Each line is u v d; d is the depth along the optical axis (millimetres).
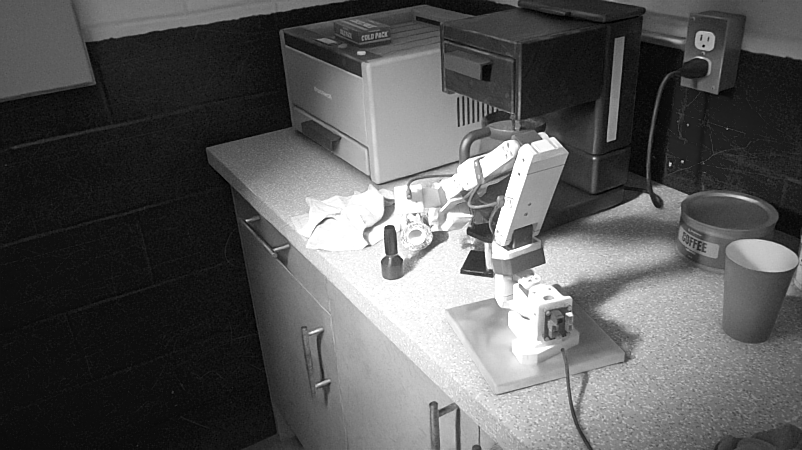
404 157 1329
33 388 1599
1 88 1259
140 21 1433
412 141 1325
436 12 1604
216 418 1902
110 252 1577
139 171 1545
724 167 1152
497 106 1034
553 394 793
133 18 1424
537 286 831
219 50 1540
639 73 1247
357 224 1155
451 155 1388
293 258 1381
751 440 639
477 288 997
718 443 680
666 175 1261
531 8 1145
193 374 1811
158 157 1555
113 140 1491
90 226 1532
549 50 985
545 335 799
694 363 826
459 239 1130
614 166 1153
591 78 1049
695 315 910
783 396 769
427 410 1026
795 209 1066
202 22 1498
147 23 1441
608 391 792
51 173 1450
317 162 1462
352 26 1474
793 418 739
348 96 1318
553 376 810
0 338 1519
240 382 1900
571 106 1050
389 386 1131
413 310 958
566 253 1071
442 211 967
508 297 876
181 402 1824
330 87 1377
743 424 735
